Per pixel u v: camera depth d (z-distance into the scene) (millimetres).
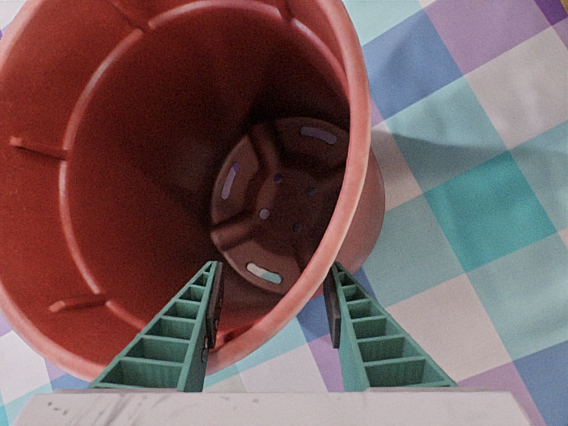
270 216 310
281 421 72
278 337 307
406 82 295
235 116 304
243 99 290
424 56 292
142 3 208
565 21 266
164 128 274
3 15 437
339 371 290
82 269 218
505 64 275
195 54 242
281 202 308
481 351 263
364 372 109
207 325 138
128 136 257
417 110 290
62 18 199
